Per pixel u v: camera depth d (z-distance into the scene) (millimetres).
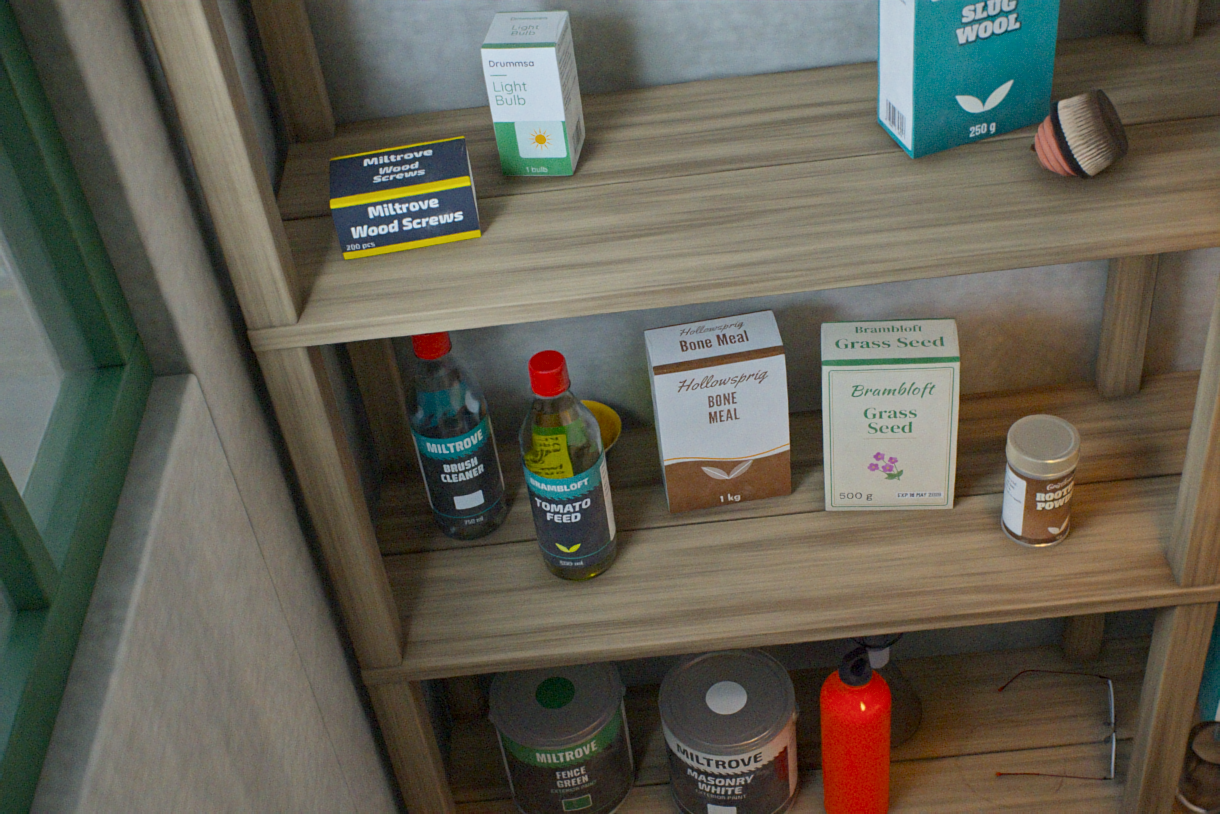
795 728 1744
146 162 1032
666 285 1173
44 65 935
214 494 1106
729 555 1510
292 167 1357
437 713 1908
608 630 1456
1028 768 1790
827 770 1713
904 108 1246
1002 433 1595
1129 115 1275
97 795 844
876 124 1306
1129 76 1319
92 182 990
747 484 1544
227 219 1123
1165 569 1438
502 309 1180
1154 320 1607
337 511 1319
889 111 1276
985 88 1239
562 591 1499
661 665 1940
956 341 1423
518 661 1449
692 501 1550
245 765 1113
